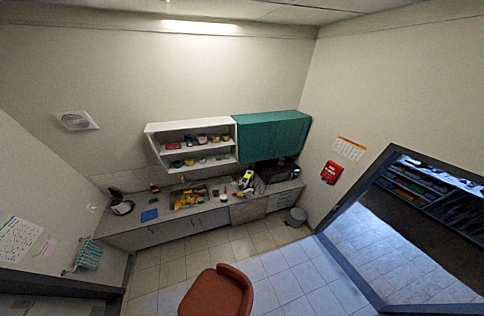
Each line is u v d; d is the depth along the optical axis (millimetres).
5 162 1019
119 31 1001
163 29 1048
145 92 1281
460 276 1877
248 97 1597
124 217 1695
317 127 1691
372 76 1086
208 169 2143
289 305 1648
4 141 1046
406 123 983
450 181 2233
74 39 966
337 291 1750
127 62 1118
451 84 780
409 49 883
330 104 1461
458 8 705
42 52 962
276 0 789
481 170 766
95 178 1686
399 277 1866
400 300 1686
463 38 713
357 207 2762
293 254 2084
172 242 2216
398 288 1775
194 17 1065
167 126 1379
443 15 738
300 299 1690
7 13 831
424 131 917
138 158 1689
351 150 1387
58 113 1168
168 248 2145
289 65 1500
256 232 2350
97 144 1450
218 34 1157
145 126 1474
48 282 1056
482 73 693
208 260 2017
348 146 1404
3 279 856
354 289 1766
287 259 2031
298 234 2326
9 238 932
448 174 2382
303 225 2454
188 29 1087
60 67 1030
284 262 2001
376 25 991
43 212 1157
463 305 1056
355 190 1457
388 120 1068
